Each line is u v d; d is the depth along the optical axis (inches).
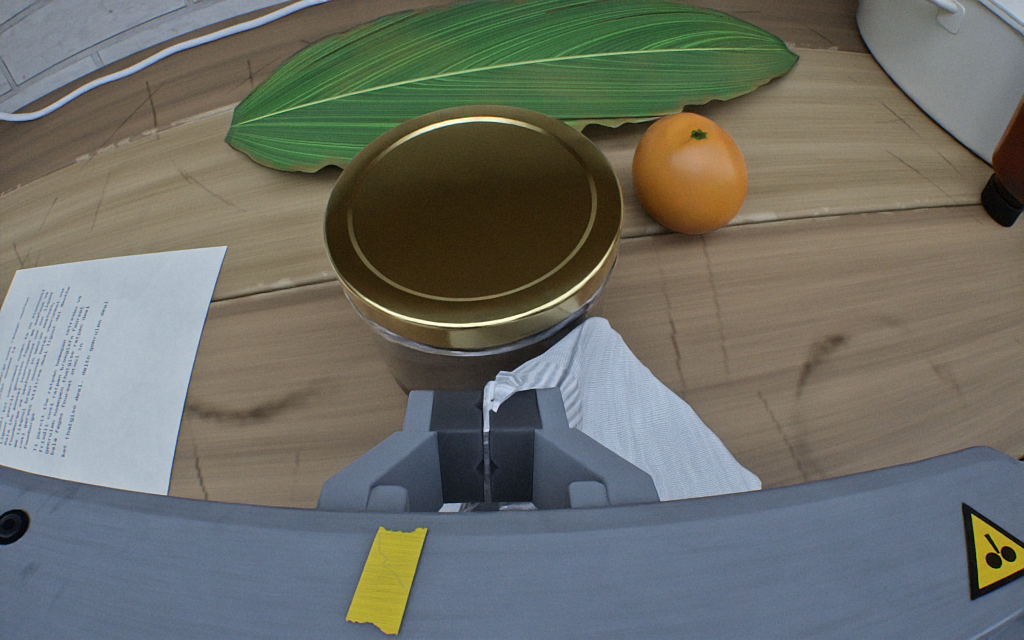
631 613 2.22
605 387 7.84
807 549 2.44
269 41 14.41
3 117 14.02
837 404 8.01
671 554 2.53
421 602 2.30
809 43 13.17
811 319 8.81
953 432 7.47
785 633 2.00
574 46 12.90
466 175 6.59
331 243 6.20
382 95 12.15
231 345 9.24
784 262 9.43
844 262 9.36
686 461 7.62
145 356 9.19
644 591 2.33
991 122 9.73
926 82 10.97
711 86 11.07
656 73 11.67
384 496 3.39
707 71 11.67
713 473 7.41
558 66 12.30
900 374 8.14
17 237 11.45
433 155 6.82
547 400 4.51
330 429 8.38
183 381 8.88
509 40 13.18
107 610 1.98
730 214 8.70
